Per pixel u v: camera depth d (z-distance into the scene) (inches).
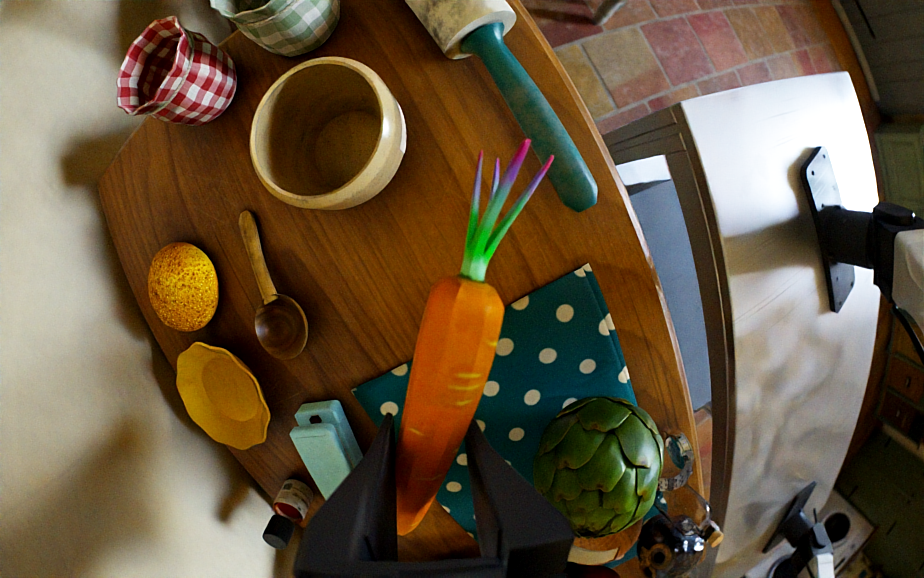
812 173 8.59
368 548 3.29
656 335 9.91
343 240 8.94
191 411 9.06
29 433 2.95
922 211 26.16
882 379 52.77
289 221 8.75
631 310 9.68
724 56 34.21
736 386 10.64
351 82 6.70
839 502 52.89
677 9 32.70
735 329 10.05
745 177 8.90
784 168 8.84
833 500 56.01
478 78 8.17
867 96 33.52
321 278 9.12
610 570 10.92
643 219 29.24
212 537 7.72
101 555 3.24
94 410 5.92
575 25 33.67
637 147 12.12
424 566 2.84
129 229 8.40
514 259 9.23
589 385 10.06
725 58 34.28
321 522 3.31
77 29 5.71
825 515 53.68
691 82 35.36
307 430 8.71
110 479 5.27
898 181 32.70
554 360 9.82
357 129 8.12
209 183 8.35
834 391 11.56
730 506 12.52
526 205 8.94
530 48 8.01
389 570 2.76
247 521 9.70
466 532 11.41
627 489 6.37
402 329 9.51
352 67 5.34
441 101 8.27
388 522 4.39
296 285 9.13
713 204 9.10
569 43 34.29
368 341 9.55
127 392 7.65
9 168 3.38
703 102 8.36
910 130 22.69
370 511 3.62
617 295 9.56
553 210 8.99
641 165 32.02
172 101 5.54
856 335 10.88
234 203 8.54
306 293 9.19
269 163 6.30
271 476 10.60
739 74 34.80
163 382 9.55
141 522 5.45
